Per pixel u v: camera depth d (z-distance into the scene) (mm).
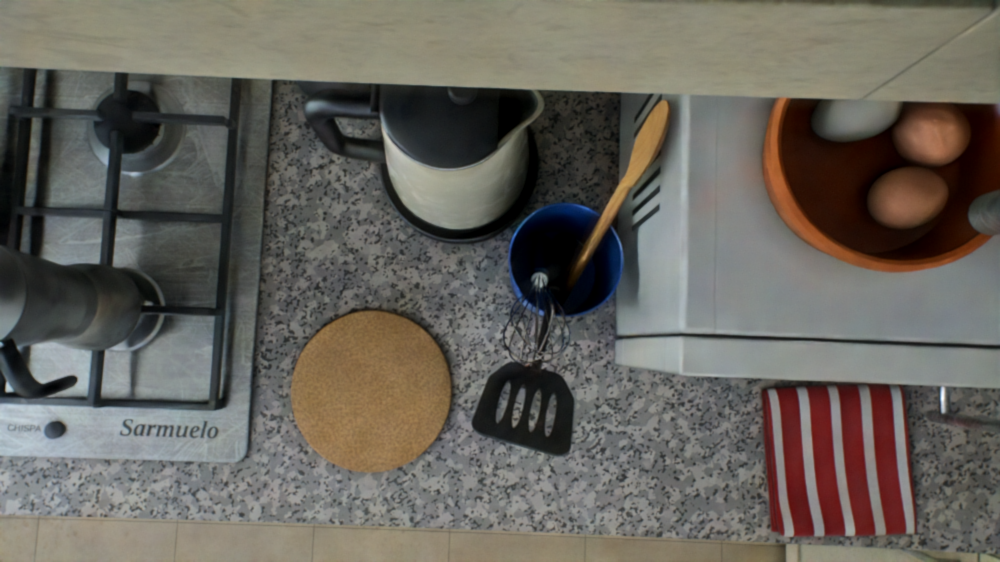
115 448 736
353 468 732
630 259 671
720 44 174
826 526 722
